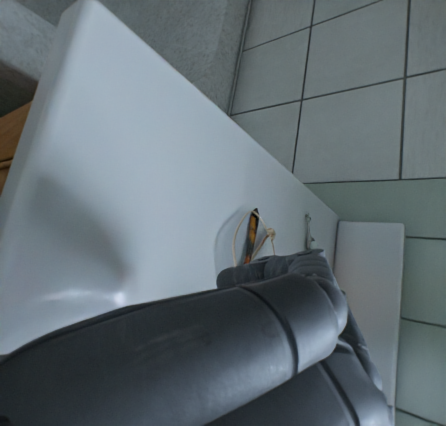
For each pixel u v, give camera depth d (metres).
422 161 0.369
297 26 0.552
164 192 0.150
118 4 0.774
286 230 0.263
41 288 0.105
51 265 0.107
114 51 0.126
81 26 0.115
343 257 0.365
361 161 0.415
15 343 0.098
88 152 0.118
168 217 0.152
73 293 0.114
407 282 0.342
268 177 0.235
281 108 0.523
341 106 0.455
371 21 0.464
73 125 0.113
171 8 0.683
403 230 0.335
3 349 0.096
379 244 0.345
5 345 0.096
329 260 0.360
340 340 0.056
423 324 0.324
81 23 0.115
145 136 0.140
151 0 0.727
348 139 0.435
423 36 0.410
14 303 0.098
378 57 0.441
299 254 0.087
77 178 0.114
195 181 0.168
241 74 0.607
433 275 0.330
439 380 0.303
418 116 0.386
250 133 0.551
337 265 0.367
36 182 0.103
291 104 0.513
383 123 0.411
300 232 0.287
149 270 0.143
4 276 0.096
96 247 0.121
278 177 0.248
